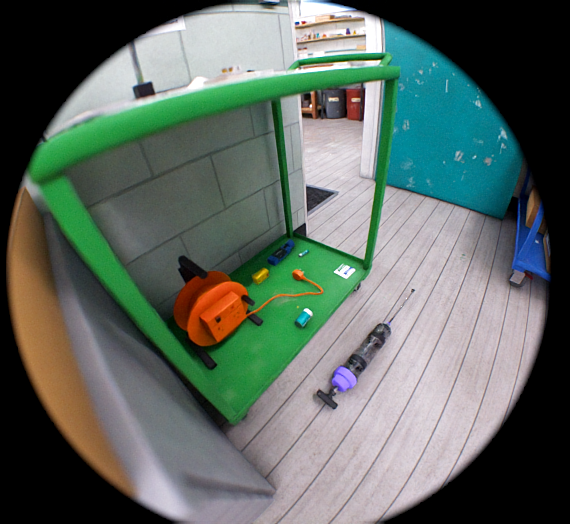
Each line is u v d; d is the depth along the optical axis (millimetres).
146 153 604
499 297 892
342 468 574
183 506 104
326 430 651
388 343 828
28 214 320
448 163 1346
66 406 114
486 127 1075
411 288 998
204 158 736
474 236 1199
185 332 813
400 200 1561
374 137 1637
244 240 1015
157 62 517
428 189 1530
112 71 453
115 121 179
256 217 1014
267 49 717
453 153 1293
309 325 776
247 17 611
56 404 105
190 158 702
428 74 1138
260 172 930
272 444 640
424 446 577
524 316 803
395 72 481
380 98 1458
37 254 260
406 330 855
